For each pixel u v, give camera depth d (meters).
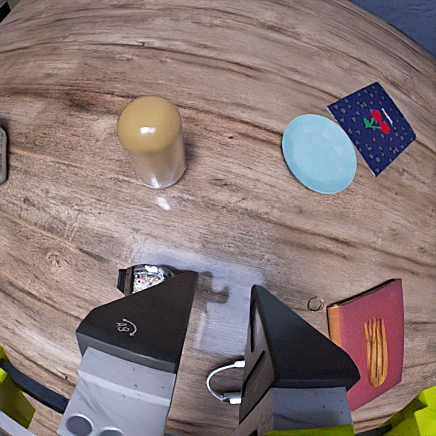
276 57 0.404
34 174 0.333
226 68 0.389
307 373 0.057
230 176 0.357
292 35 0.421
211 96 0.376
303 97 0.392
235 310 0.329
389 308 0.322
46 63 0.368
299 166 0.365
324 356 0.065
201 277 0.332
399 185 0.384
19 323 0.291
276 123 0.378
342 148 0.372
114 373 0.051
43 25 0.389
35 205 0.326
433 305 0.354
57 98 0.357
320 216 0.359
